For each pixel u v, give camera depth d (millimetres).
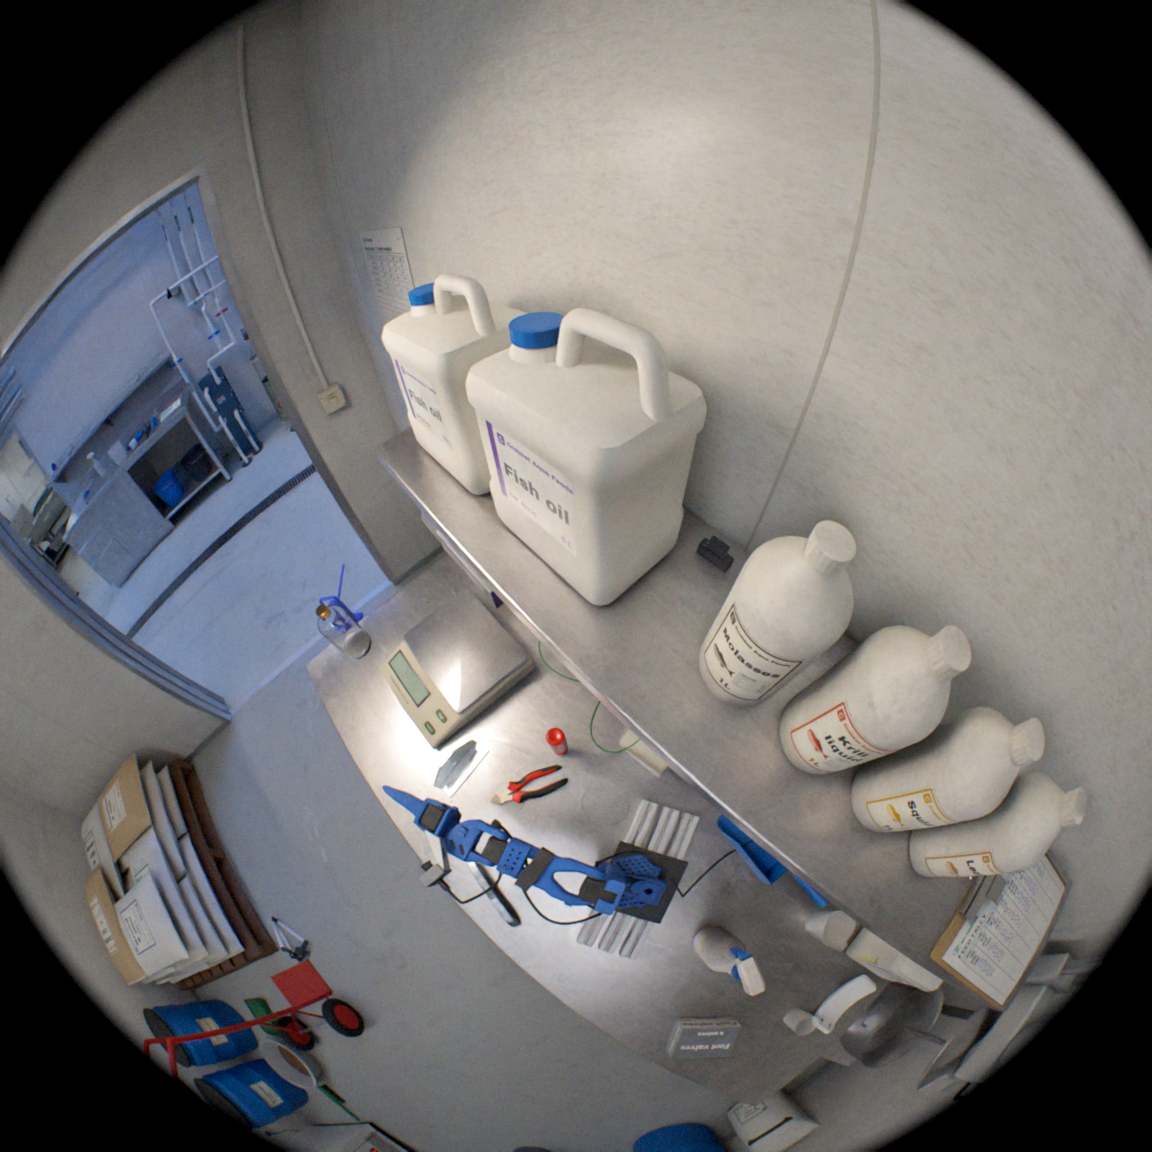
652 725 363
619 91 174
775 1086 239
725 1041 342
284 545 2255
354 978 927
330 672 864
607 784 734
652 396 261
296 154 501
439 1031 817
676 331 350
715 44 92
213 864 1015
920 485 247
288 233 695
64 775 566
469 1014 897
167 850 819
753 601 262
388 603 970
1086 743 137
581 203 306
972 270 115
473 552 477
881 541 309
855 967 420
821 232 184
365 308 962
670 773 740
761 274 246
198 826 1112
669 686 383
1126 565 87
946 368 177
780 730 346
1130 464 65
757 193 193
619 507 310
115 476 1658
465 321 383
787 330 265
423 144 349
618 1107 545
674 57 120
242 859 1172
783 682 307
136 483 1900
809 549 231
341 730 786
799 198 174
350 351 1149
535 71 183
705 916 564
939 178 85
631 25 100
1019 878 169
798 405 303
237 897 1020
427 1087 564
